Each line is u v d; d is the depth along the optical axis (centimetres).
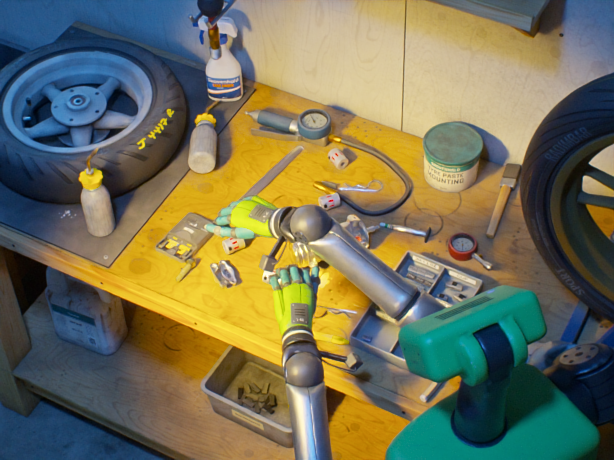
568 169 212.6
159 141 269.6
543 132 211.3
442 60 264.0
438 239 261.0
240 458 303.8
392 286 220.7
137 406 315.3
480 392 166.7
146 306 256.2
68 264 260.8
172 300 252.4
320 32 276.5
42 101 291.5
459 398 172.7
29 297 368.6
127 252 261.7
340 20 271.0
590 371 185.6
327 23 273.6
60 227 266.5
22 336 323.1
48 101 294.5
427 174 270.6
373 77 277.5
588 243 226.5
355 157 278.6
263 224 229.5
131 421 312.3
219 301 251.7
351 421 309.9
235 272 256.8
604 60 243.0
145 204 270.2
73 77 289.8
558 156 210.8
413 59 268.0
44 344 330.0
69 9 315.3
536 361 195.5
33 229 266.4
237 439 307.5
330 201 266.0
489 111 267.0
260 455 304.1
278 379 318.9
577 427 175.7
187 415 312.9
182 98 280.1
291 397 219.1
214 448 306.0
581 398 184.3
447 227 263.2
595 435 175.3
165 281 255.9
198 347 327.4
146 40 308.3
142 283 255.7
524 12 220.7
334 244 220.5
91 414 323.0
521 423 176.5
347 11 268.2
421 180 272.9
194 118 288.6
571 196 220.5
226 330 246.8
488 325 162.8
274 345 243.6
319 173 275.6
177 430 310.0
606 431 227.4
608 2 233.7
